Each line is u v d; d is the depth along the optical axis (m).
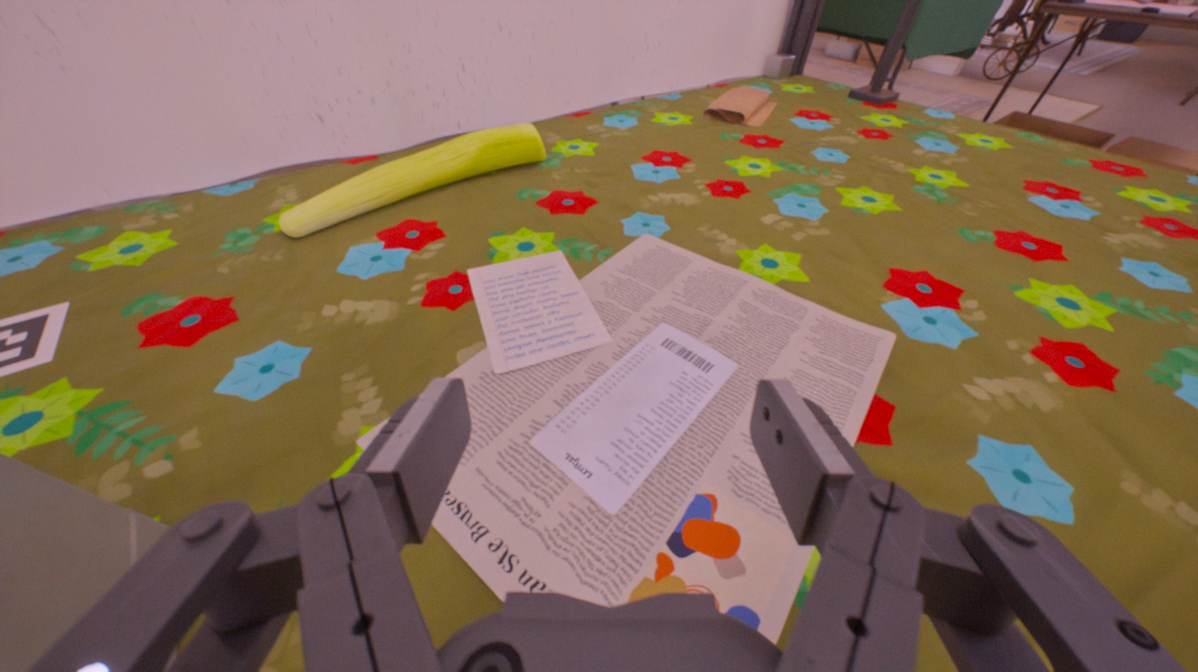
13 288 0.304
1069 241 0.383
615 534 0.189
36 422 0.224
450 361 0.262
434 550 0.183
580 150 0.515
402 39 0.455
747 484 0.207
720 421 0.233
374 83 0.454
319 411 0.233
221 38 0.382
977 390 0.254
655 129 0.576
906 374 0.262
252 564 0.067
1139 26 5.070
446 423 0.103
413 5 0.446
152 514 0.191
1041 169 0.503
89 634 0.053
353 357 0.263
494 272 0.329
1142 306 0.317
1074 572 0.061
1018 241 0.381
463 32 0.483
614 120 0.599
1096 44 5.056
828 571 0.056
